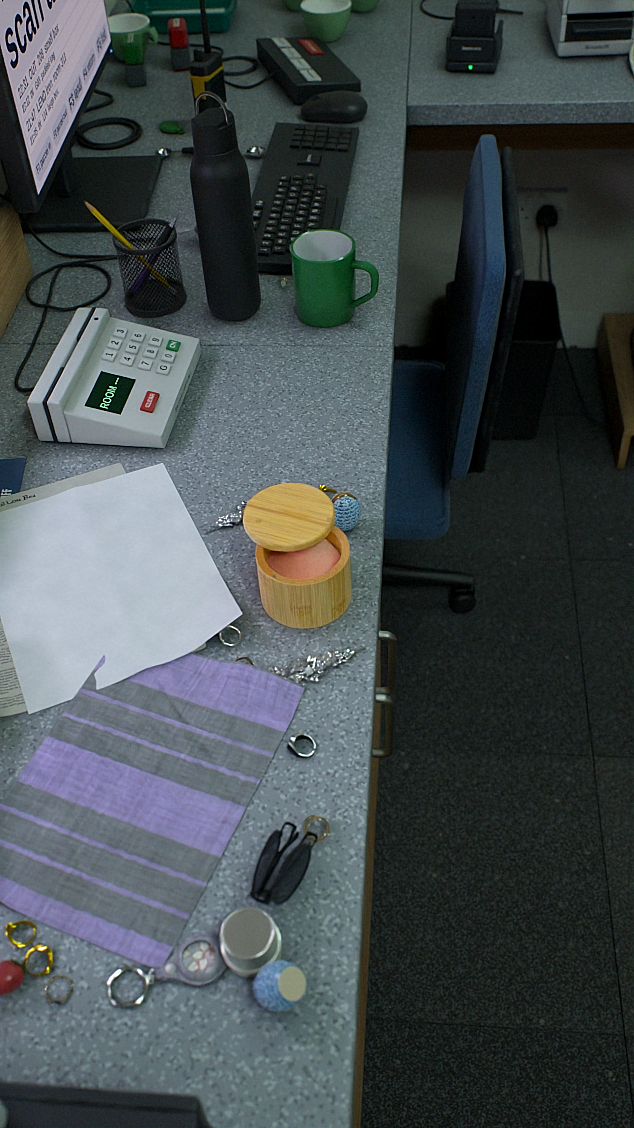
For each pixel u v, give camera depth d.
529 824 1.857
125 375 1.243
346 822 0.867
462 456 1.659
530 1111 1.538
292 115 1.801
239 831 0.866
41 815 0.884
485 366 1.536
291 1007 0.743
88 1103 0.630
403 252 2.676
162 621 1.026
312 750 0.917
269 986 0.739
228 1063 0.742
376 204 1.575
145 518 1.128
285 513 1.021
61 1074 0.742
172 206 1.602
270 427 1.225
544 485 2.455
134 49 1.867
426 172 2.519
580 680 2.066
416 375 2.003
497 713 2.022
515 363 2.390
